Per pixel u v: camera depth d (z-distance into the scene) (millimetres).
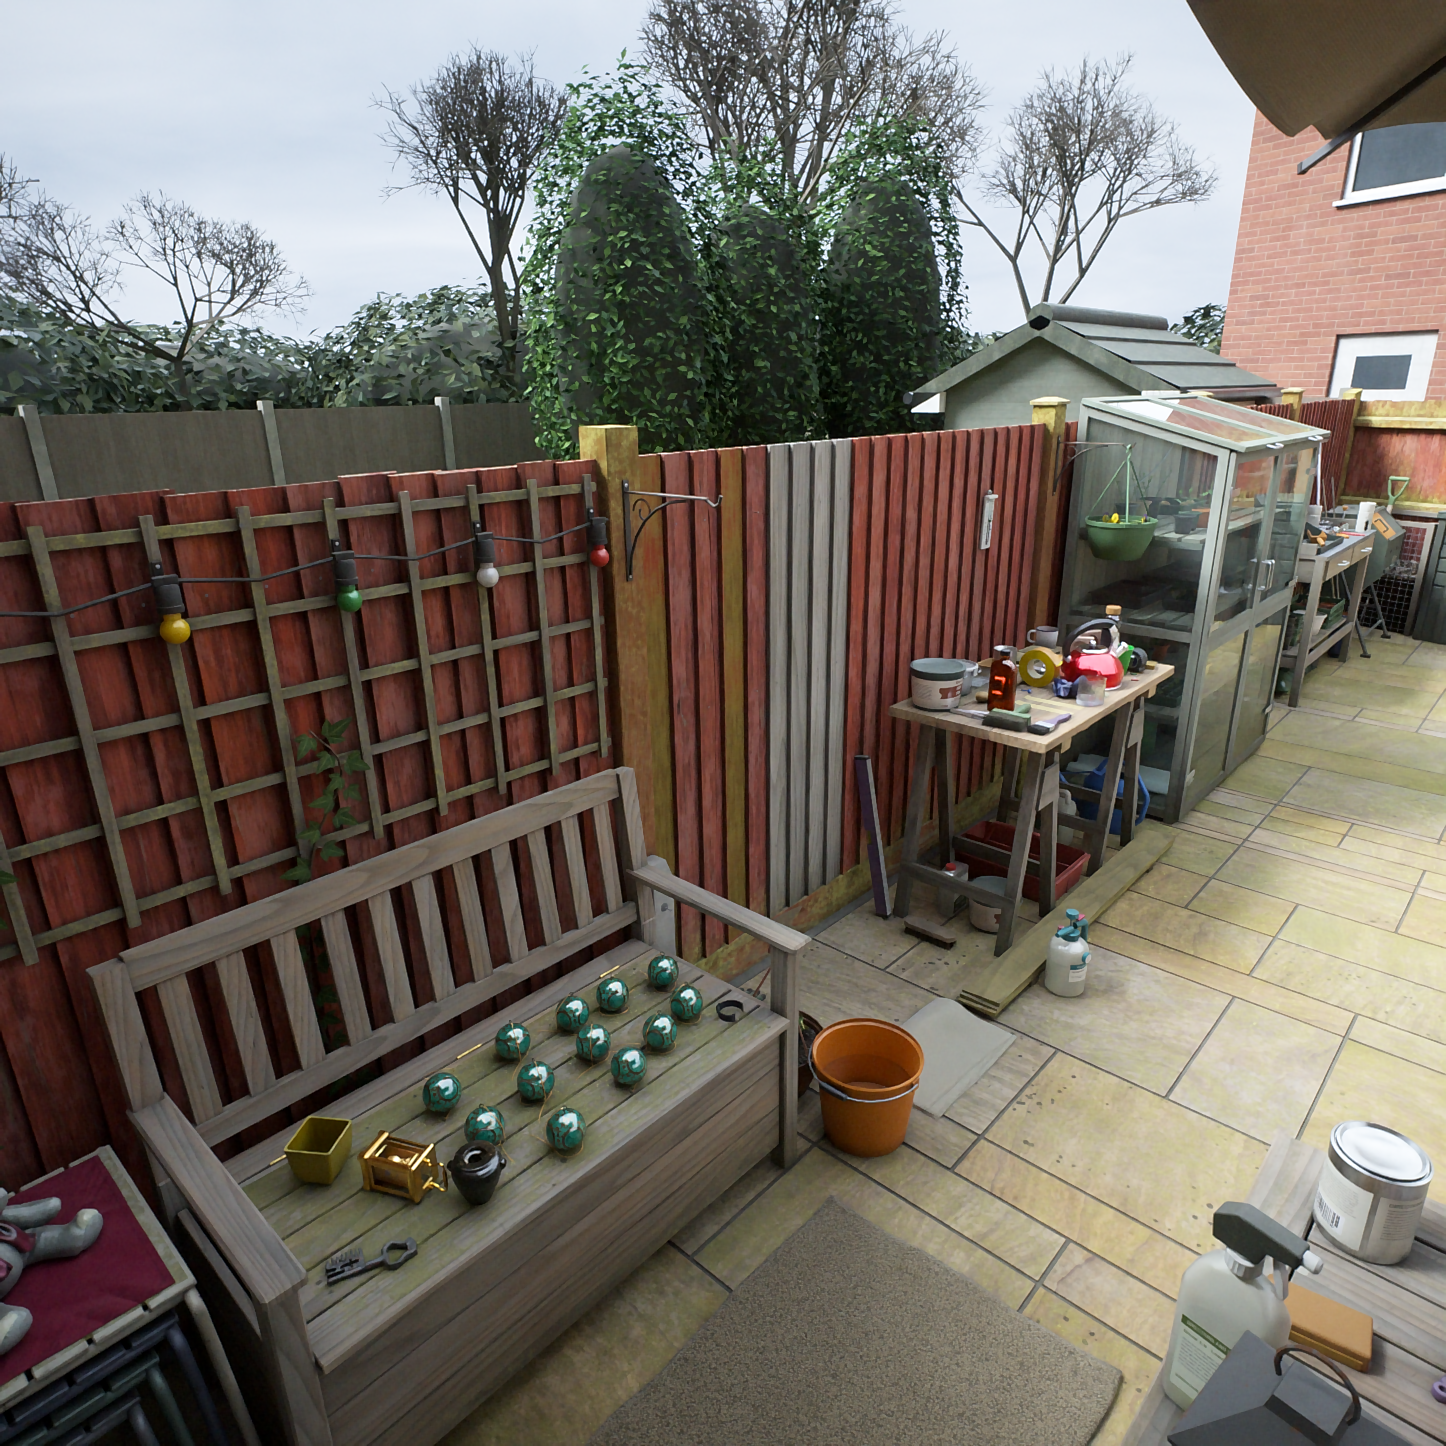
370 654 1905
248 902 1829
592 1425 1768
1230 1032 2810
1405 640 6966
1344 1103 2530
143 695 1617
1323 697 5744
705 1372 1851
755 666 2815
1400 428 7651
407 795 2044
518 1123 1877
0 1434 1242
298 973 1845
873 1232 2150
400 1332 1552
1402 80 1341
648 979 2340
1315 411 6873
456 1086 1894
